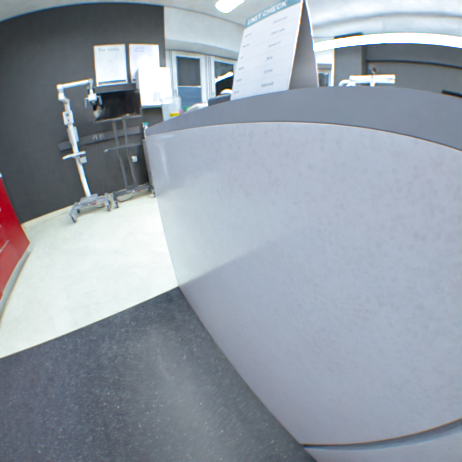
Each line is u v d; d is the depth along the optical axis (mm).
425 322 91
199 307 764
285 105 146
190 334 807
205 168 314
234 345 531
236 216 281
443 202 71
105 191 2512
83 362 612
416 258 94
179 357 703
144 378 604
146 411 487
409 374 102
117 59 1720
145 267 1233
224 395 565
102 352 676
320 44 2215
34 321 733
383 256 117
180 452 372
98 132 2085
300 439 364
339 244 150
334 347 185
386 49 1822
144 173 2786
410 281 100
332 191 141
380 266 121
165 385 589
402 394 107
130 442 374
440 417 64
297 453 355
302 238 186
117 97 1756
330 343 189
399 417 107
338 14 1570
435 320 84
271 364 350
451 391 62
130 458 323
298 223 185
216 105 227
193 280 673
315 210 162
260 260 265
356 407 166
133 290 1042
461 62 878
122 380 581
